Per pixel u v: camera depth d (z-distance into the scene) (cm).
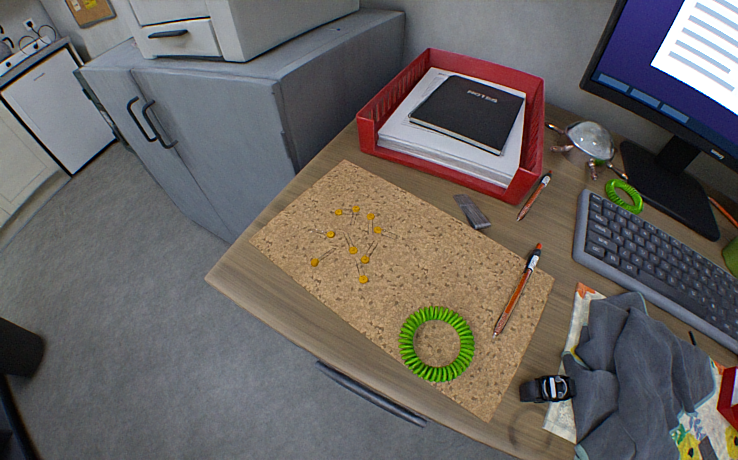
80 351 93.3
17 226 135.3
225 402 85.7
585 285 27.7
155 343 96.9
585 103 46.1
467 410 22.0
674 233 31.2
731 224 31.8
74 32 119.9
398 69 62.0
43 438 70.6
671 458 14.7
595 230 29.4
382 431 80.5
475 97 43.0
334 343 25.9
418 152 38.6
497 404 21.7
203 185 74.8
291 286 29.3
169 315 103.6
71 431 74.3
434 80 48.8
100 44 118.1
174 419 81.5
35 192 141.3
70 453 69.5
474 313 26.6
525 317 26.0
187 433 79.1
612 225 29.6
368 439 79.3
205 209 94.0
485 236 31.6
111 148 179.7
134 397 84.7
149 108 53.8
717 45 17.0
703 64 19.7
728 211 33.6
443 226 32.5
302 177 38.3
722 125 22.3
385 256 30.6
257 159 47.7
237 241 32.7
